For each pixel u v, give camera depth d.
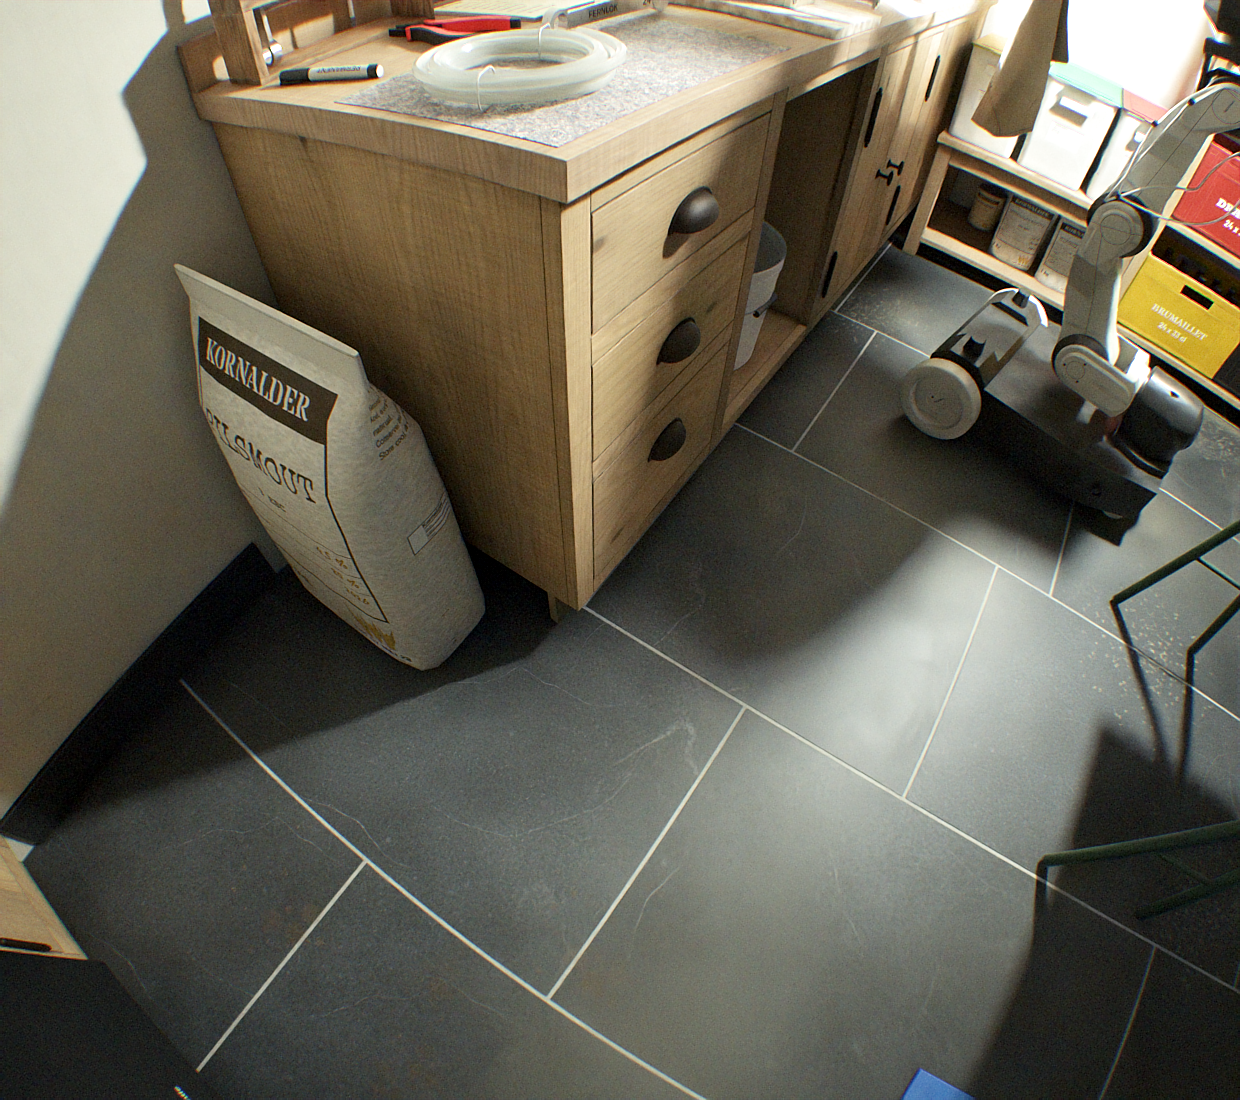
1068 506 1.444
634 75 0.575
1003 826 1.050
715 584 1.292
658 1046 0.869
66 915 0.883
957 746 1.129
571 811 1.058
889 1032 0.875
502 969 0.922
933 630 1.254
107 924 0.888
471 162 0.504
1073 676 1.207
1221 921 0.928
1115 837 1.031
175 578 1.036
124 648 0.993
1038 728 1.148
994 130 1.095
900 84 1.131
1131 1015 0.857
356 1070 0.821
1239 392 1.607
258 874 0.968
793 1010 0.898
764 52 0.655
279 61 0.616
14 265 0.550
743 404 1.369
